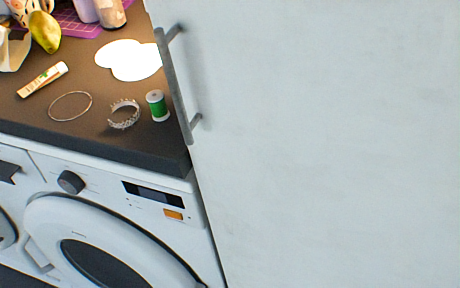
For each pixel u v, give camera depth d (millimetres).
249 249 830
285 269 826
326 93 507
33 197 1107
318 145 569
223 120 611
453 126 468
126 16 1028
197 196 773
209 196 760
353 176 582
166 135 726
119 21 978
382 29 427
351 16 431
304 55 484
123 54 901
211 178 720
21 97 865
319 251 737
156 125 747
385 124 503
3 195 1161
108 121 751
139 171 779
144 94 812
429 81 444
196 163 709
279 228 739
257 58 513
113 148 730
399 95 469
